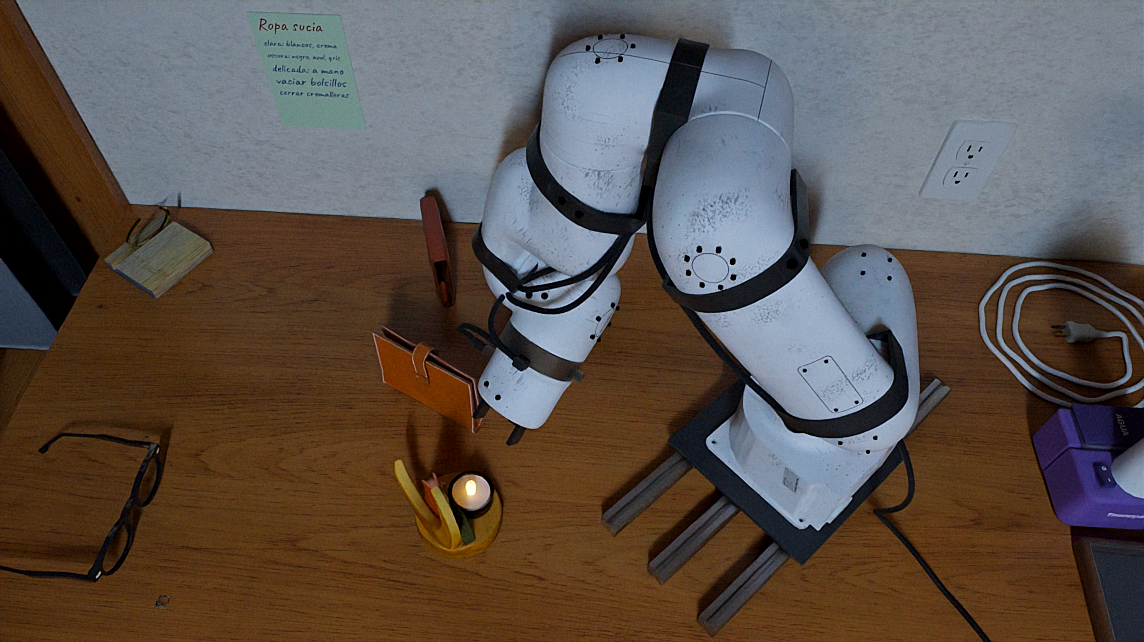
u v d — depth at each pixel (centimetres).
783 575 77.1
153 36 85.9
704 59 49.6
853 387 50.6
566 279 63.1
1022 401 89.3
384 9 81.5
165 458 84.0
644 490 80.6
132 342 93.1
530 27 82.0
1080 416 80.0
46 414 87.1
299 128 94.8
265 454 84.5
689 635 73.7
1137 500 75.0
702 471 80.9
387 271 100.0
